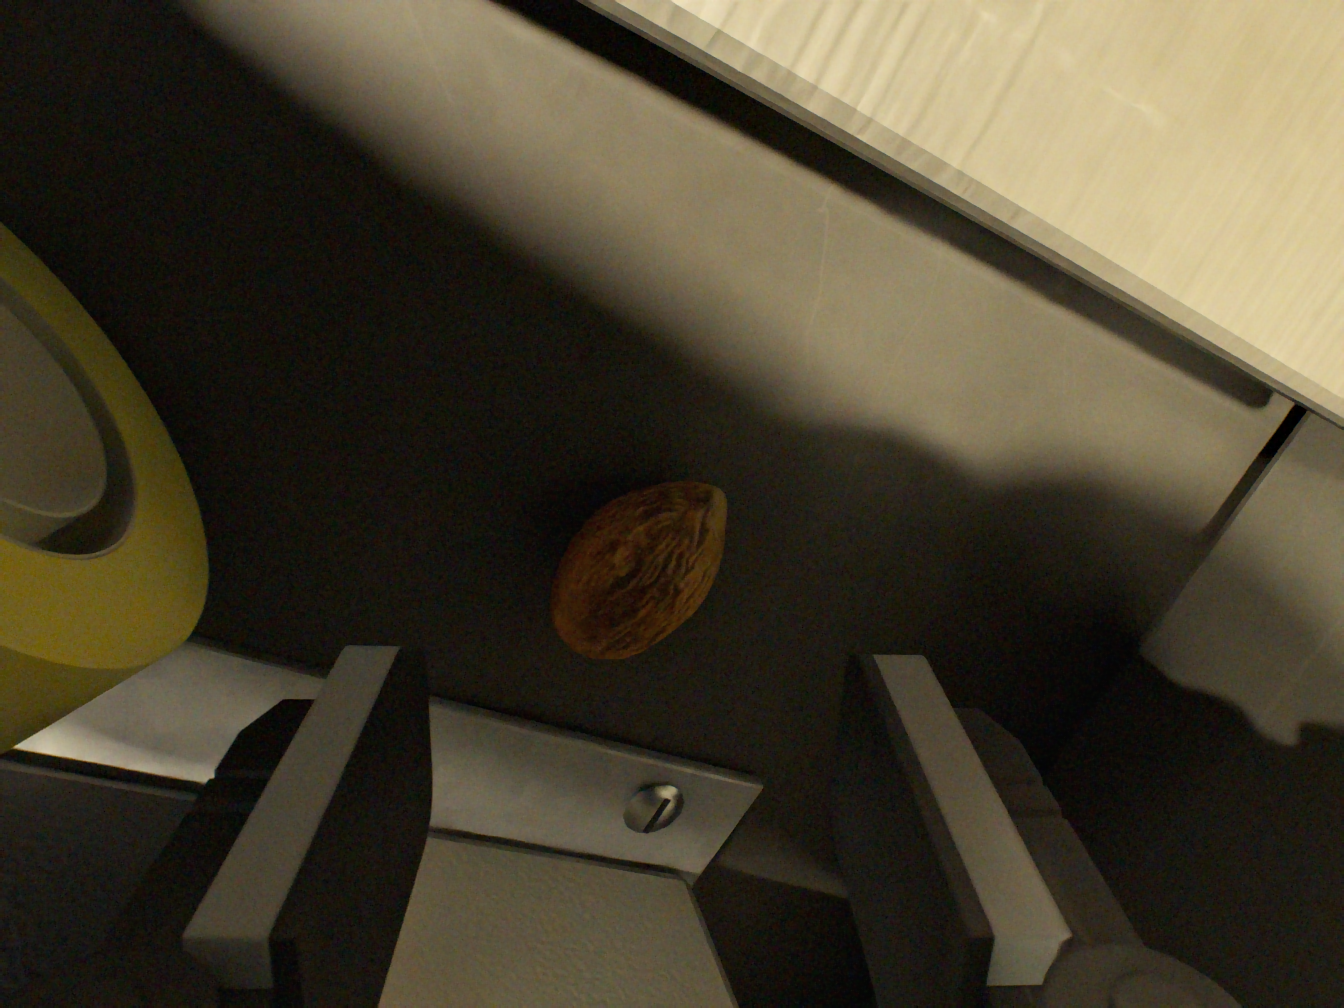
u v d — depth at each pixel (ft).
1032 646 0.597
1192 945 0.519
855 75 0.220
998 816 0.230
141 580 0.277
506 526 0.439
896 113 0.228
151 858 0.386
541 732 0.487
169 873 0.218
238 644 0.421
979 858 0.217
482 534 0.437
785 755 0.566
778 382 0.453
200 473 0.383
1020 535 0.551
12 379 0.301
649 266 0.407
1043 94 0.238
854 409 0.474
